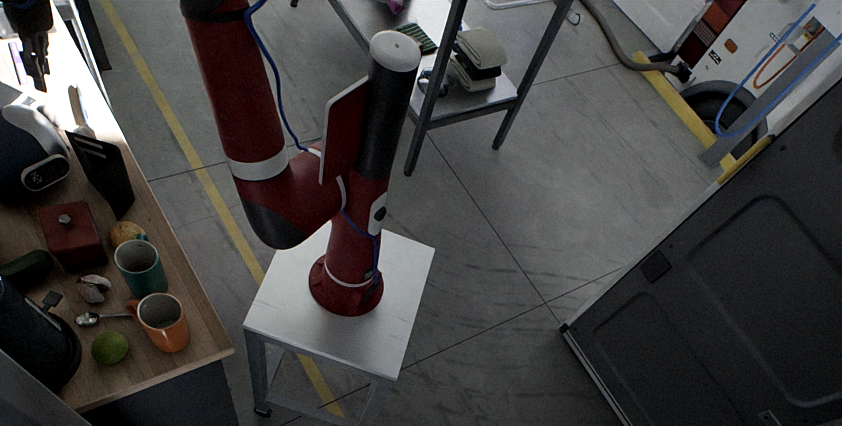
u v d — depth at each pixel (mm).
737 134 2659
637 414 2027
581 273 2405
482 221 2388
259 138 744
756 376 1540
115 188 945
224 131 739
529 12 3068
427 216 2327
